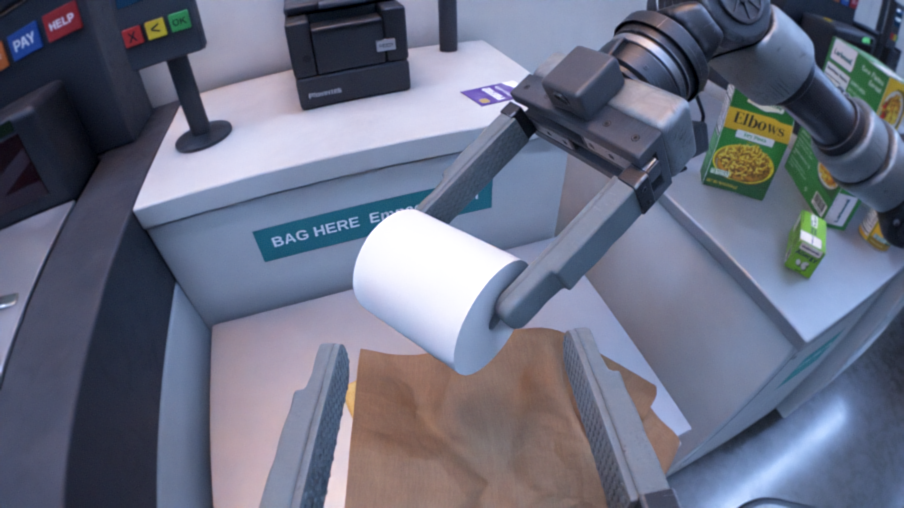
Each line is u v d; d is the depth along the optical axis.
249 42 0.612
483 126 0.474
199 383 0.462
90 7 0.369
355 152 0.443
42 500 0.170
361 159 0.451
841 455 0.891
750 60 0.235
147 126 0.541
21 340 0.259
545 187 0.575
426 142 0.463
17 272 0.321
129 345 0.327
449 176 0.283
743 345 0.550
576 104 0.217
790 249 0.515
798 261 0.499
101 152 0.491
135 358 0.331
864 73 0.441
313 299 0.558
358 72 0.511
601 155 0.239
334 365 0.187
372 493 0.345
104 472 0.231
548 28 0.768
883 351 1.119
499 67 0.615
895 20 0.674
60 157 0.383
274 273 0.519
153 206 0.393
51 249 0.351
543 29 0.767
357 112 0.509
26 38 0.334
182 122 0.535
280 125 0.497
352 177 0.468
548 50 0.803
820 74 0.238
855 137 0.249
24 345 0.256
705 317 0.623
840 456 0.890
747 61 0.238
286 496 0.128
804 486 0.855
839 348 0.735
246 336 0.513
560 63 0.227
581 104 0.215
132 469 0.268
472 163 0.279
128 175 0.439
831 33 0.644
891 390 1.002
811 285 0.490
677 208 0.621
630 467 0.132
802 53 0.219
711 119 0.850
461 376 0.434
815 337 0.431
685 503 0.886
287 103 0.546
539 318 0.529
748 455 0.951
